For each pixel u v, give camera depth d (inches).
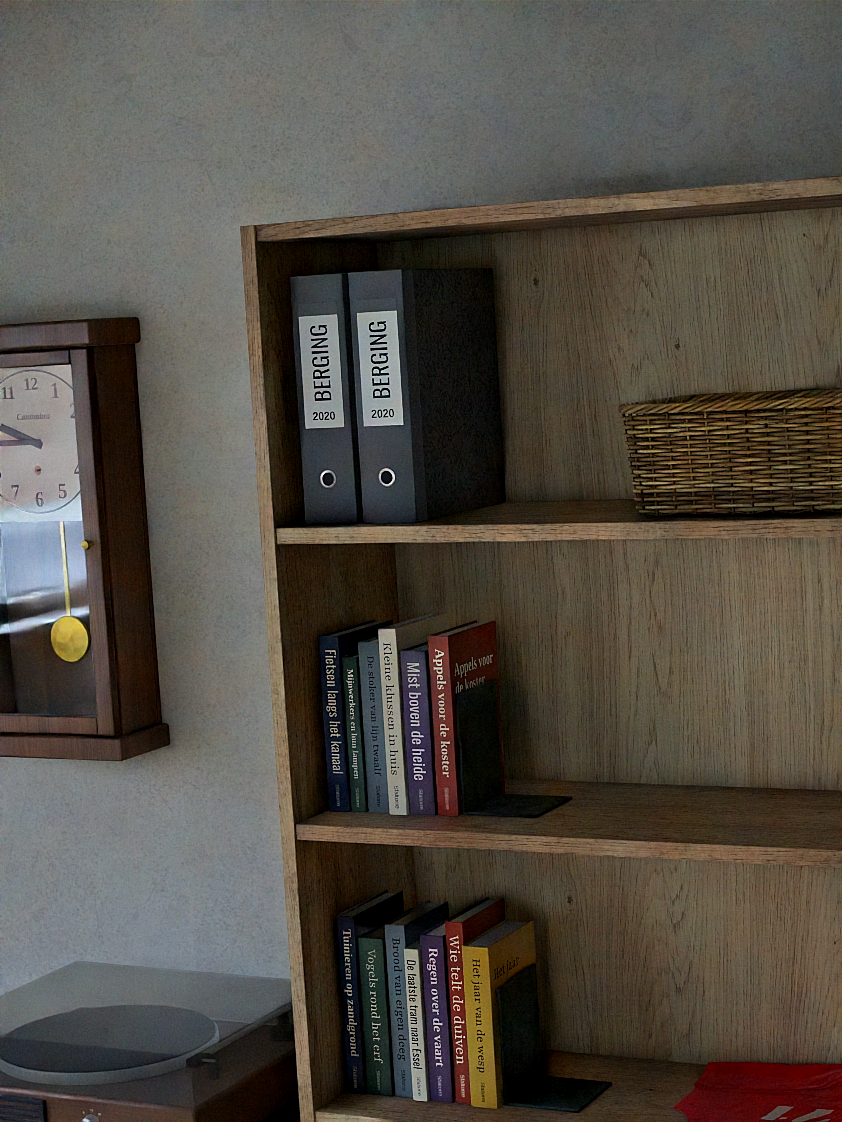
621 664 117.05
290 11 121.54
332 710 114.18
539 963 121.05
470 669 113.41
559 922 120.26
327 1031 115.17
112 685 125.97
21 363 126.09
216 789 129.15
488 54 116.82
